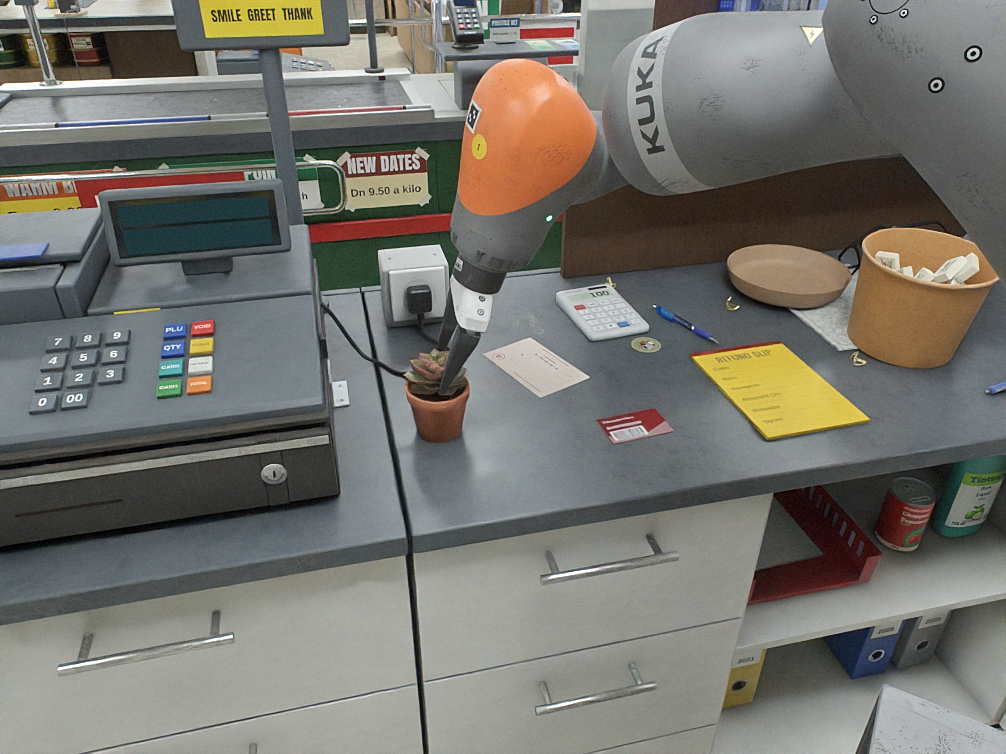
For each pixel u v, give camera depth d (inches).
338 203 93.95
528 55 86.32
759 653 55.82
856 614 48.38
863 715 58.08
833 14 18.35
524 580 36.92
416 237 98.56
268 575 31.95
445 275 46.85
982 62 15.97
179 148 86.12
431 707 40.23
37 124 83.68
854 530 51.61
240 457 31.75
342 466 36.51
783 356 44.74
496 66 29.40
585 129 29.49
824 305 50.25
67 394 31.57
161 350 33.71
